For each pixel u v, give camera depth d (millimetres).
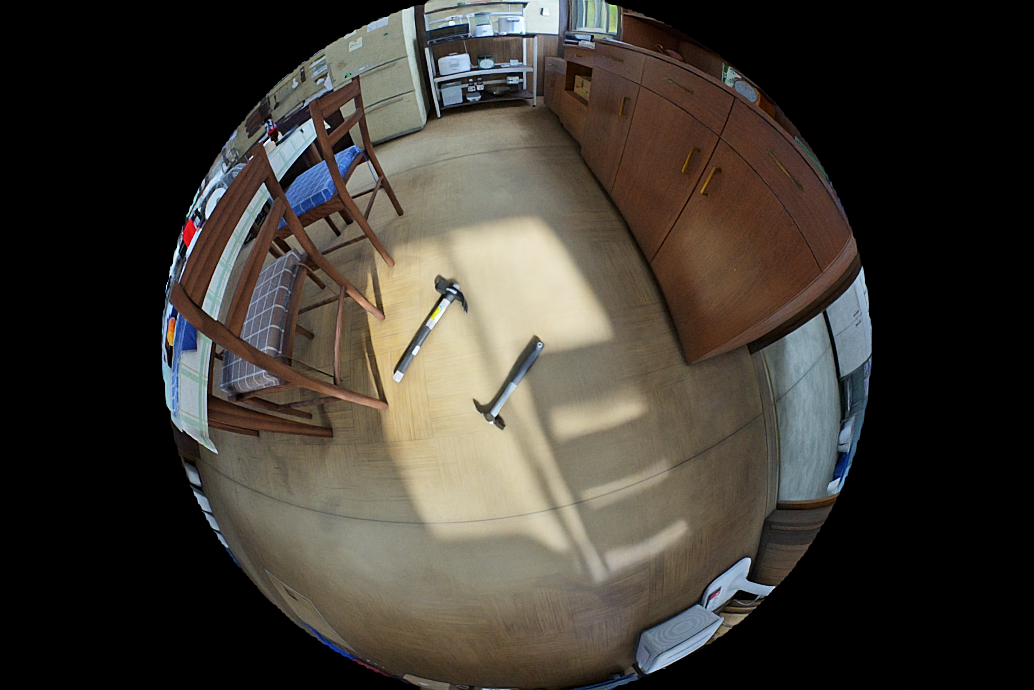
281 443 747
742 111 170
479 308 929
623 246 1022
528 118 1505
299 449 747
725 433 752
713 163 397
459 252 1014
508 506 715
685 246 672
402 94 1068
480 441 785
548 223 1060
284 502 647
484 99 1518
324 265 550
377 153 1419
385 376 853
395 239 1057
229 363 355
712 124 307
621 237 1039
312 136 507
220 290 259
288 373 370
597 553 642
